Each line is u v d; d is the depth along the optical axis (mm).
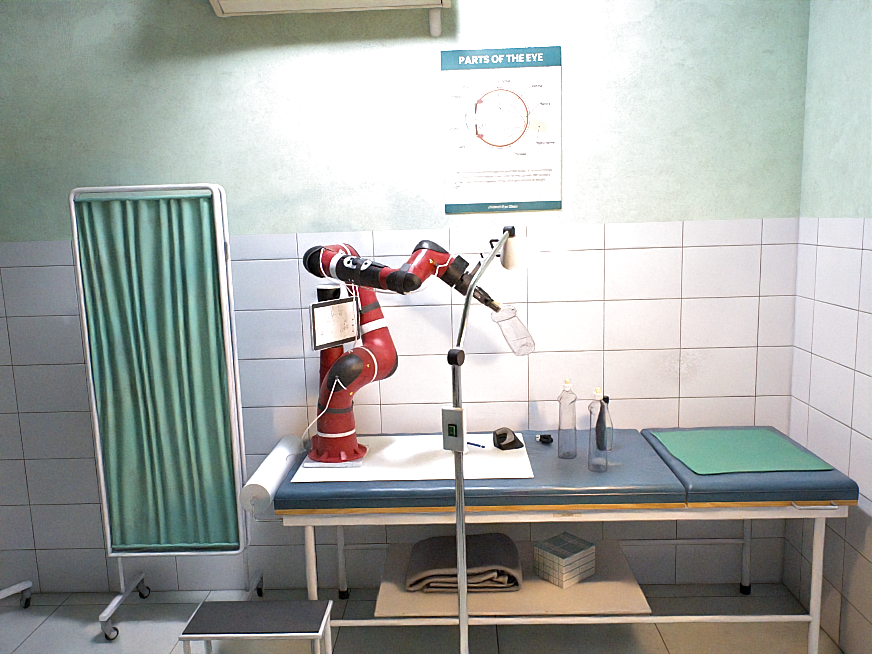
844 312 2483
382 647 2667
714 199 2792
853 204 2412
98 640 2773
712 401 2916
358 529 3051
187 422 2708
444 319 2898
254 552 3082
